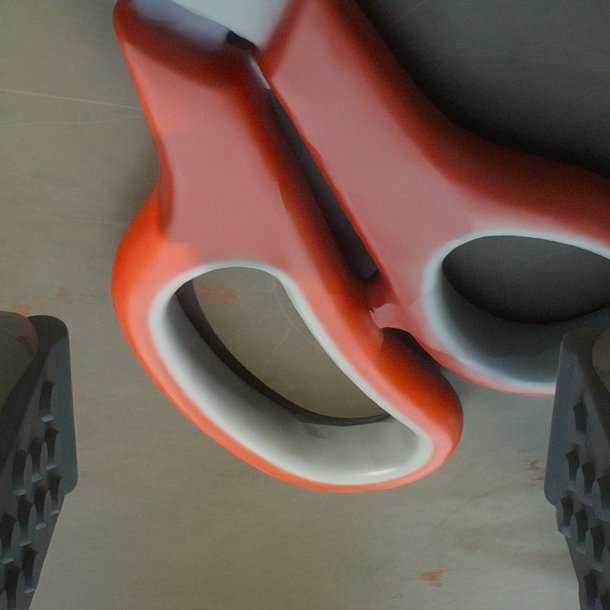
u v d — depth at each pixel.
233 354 0.202
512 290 0.194
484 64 0.160
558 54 0.159
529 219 0.165
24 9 0.149
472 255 0.187
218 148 0.152
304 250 0.167
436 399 0.198
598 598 0.087
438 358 0.187
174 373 0.185
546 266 0.190
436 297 0.176
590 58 0.160
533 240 0.186
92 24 0.151
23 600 0.091
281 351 0.202
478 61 0.159
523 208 0.164
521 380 0.192
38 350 0.096
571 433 0.096
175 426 0.216
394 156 0.155
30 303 0.190
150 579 0.257
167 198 0.160
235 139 0.151
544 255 0.188
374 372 0.188
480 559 0.259
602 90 0.164
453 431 0.202
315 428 0.212
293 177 0.161
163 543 0.246
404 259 0.169
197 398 0.190
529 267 0.190
